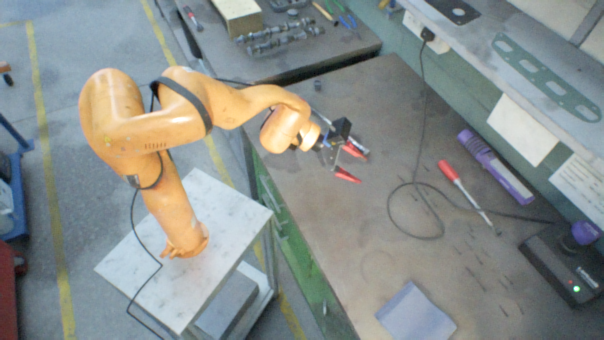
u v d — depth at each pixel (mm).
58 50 2924
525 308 938
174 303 1013
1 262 1648
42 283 1847
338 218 1078
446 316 901
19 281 1850
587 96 787
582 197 1024
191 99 618
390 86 1418
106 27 3116
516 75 822
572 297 922
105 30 3091
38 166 2264
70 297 1809
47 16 3192
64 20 3163
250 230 1146
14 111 2529
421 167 1193
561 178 1061
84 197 2142
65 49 2933
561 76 823
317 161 1199
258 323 1757
